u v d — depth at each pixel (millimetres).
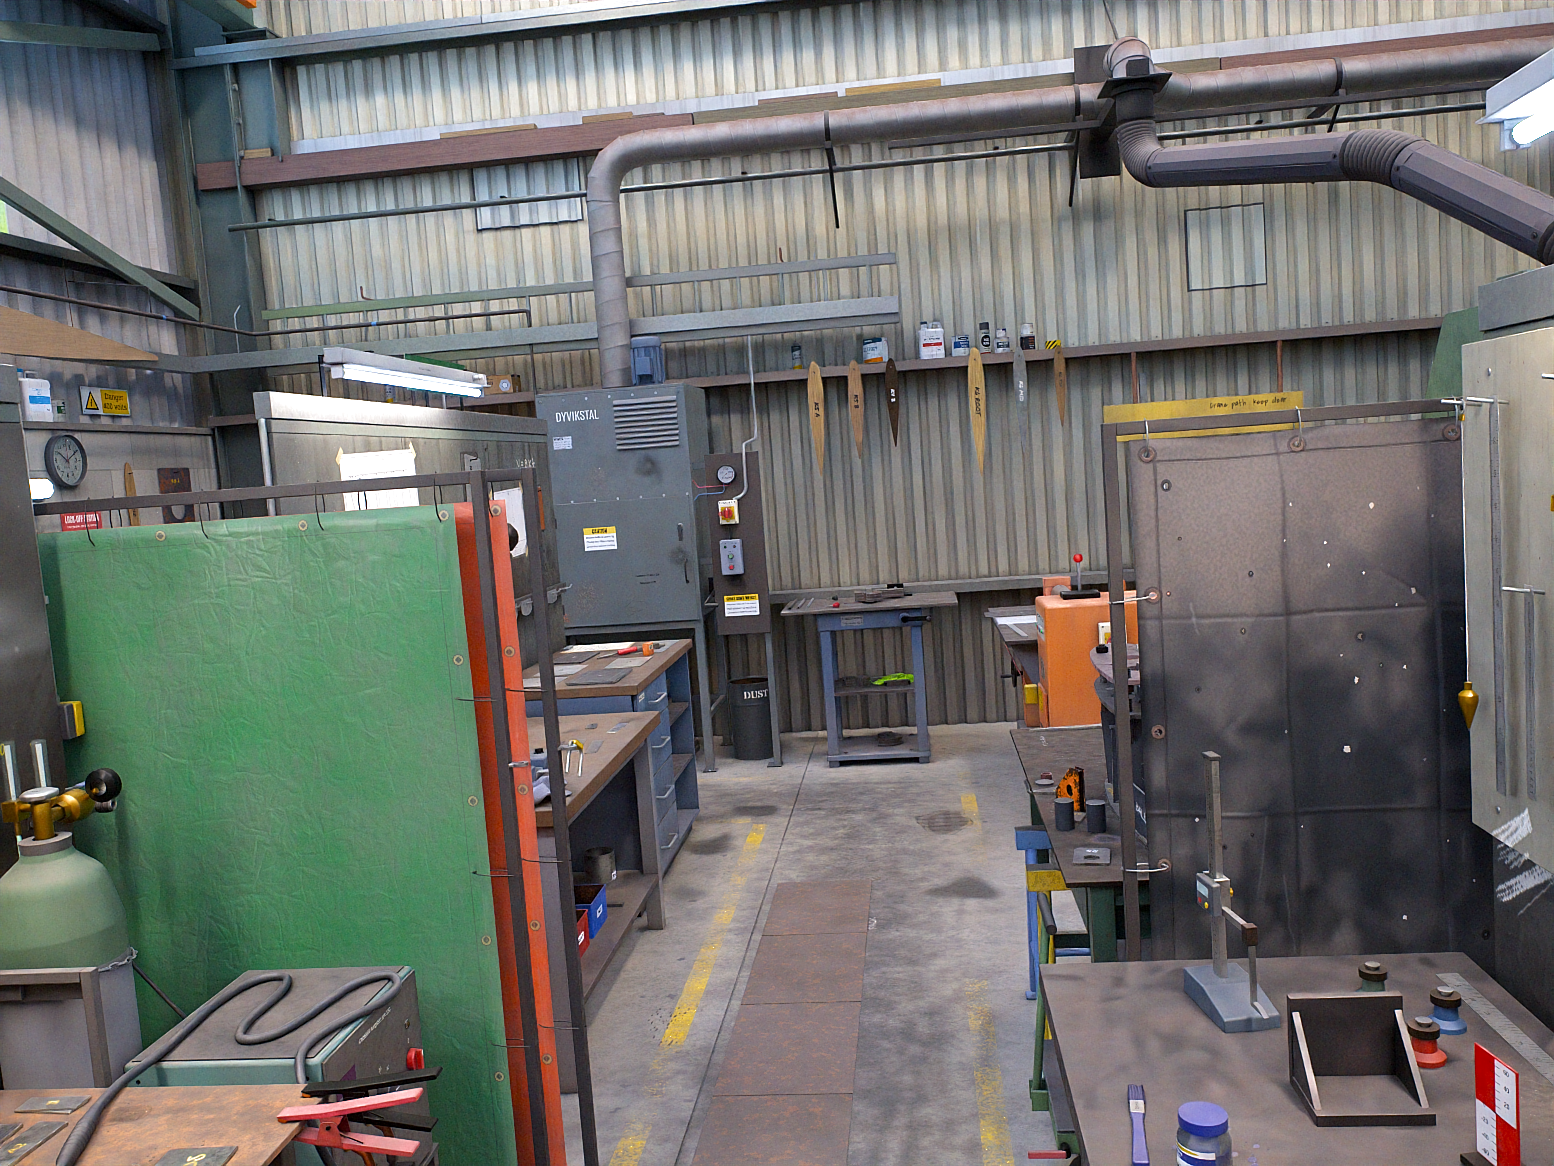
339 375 3659
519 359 8283
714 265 8115
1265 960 2184
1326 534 2338
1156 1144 1640
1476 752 2093
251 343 8355
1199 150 5789
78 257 7141
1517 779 1953
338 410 3912
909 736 7657
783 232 8025
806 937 4708
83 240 6962
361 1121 1929
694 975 4437
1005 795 6452
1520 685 1924
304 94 8255
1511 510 1917
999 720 8216
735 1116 3444
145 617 2599
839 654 8285
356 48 7998
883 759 7415
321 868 2623
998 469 8035
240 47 8062
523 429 5784
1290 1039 1752
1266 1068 1814
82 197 7523
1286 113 7669
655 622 7370
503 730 2531
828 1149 3245
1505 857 2110
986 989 4145
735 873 5524
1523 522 1882
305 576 2562
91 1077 2180
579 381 8258
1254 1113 1697
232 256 8309
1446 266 7662
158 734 2619
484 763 2643
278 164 8154
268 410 3501
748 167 8030
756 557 7330
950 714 8222
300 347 8444
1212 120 7693
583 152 7989
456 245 8259
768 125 7435
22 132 7038
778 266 7779
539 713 5001
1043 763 3653
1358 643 2352
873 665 8244
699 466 7327
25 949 2129
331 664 2569
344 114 8241
